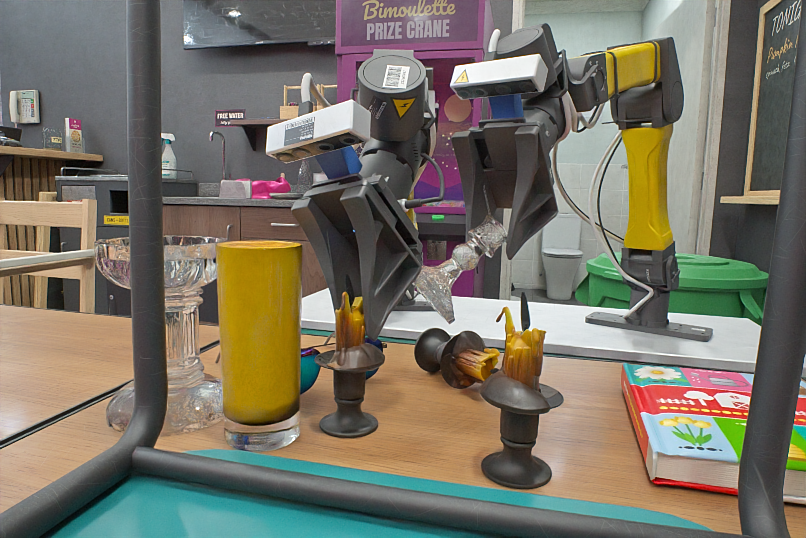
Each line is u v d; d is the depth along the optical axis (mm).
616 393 535
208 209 2665
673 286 864
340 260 458
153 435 338
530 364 354
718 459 344
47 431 416
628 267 877
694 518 322
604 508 303
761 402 260
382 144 483
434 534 277
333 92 2901
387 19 2144
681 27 2852
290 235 2577
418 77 436
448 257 2213
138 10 331
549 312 1024
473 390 537
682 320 978
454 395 522
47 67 3322
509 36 565
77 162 3214
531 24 5204
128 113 337
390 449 407
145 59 334
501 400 349
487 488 323
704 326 933
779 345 256
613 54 648
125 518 281
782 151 2060
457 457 397
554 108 566
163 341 348
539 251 5468
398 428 445
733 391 458
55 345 648
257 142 3044
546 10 5131
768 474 257
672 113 763
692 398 442
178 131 3156
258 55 2975
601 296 1794
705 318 999
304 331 924
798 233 251
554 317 981
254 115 3027
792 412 256
